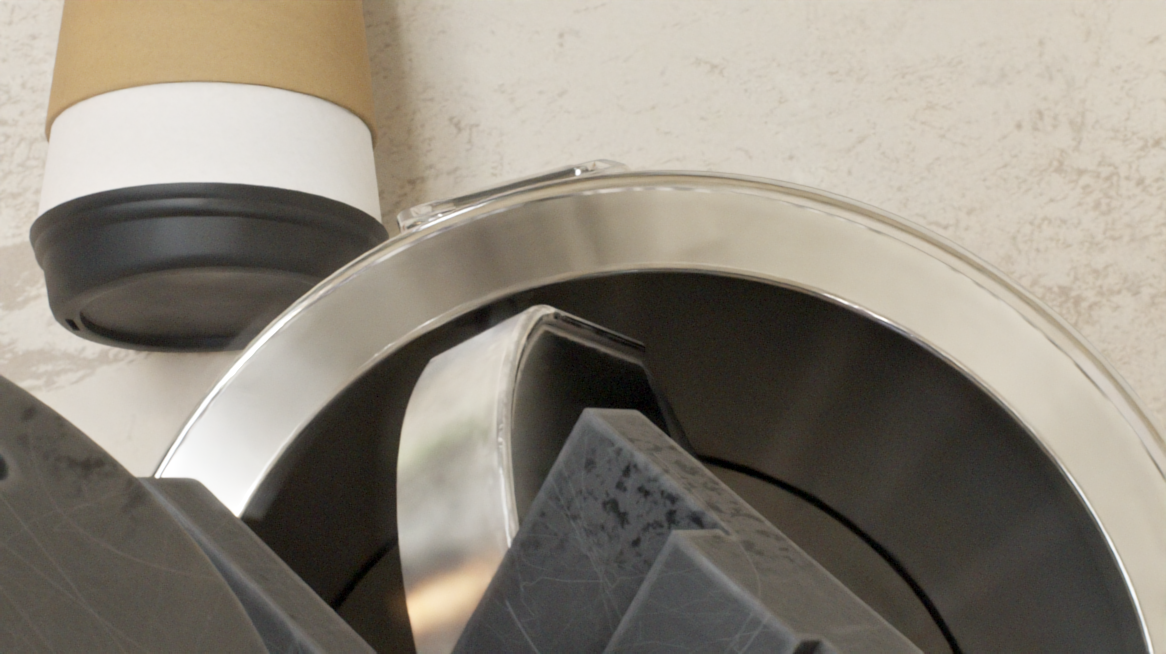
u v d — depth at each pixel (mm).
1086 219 597
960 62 603
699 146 600
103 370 590
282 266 535
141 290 547
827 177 598
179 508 270
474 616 280
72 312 549
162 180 531
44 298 593
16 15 604
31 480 192
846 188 598
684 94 602
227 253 530
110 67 542
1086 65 603
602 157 599
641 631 259
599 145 600
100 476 197
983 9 605
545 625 275
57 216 540
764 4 605
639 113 601
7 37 603
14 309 592
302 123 542
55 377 590
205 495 275
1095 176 599
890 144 600
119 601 189
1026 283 594
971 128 601
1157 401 590
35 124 600
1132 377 591
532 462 315
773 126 600
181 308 560
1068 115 601
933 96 602
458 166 599
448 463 311
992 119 601
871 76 603
